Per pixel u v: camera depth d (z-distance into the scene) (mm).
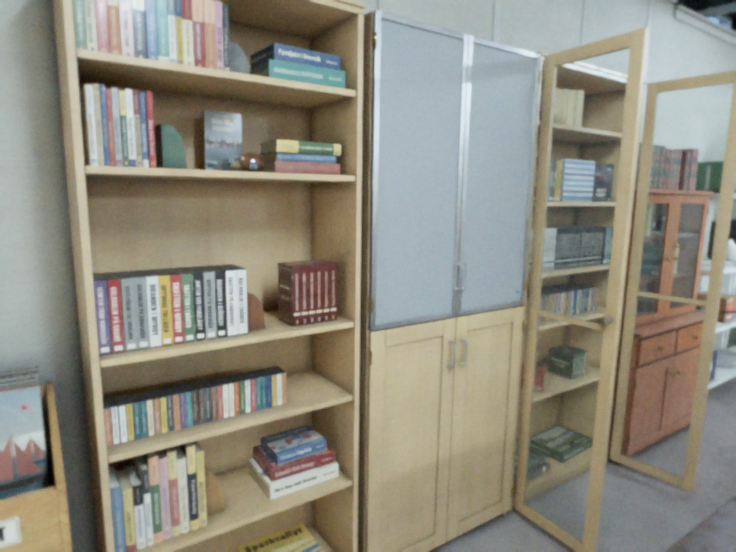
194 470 1462
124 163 1251
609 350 1821
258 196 1732
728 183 2196
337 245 1715
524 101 1949
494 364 2076
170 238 1588
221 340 1432
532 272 2098
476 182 1865
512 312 2082
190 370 1686
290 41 1716
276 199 1771
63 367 1485
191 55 1295
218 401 1495
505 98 1888
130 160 1258
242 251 1728
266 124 1711
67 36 1104
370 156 1599
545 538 2146
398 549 1913
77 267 1338
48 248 1421
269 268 1794
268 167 1563
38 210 1394
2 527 1056
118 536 1368
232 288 1456
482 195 1893
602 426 1867
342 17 1537
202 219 1636
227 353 1751
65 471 1529
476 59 1777
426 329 1820
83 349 1403
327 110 1698
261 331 1532
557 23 2502
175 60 1275
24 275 1398
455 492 2043
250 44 1641
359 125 1559
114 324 1291
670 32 3108
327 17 1539
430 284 1808
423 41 1636
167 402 1410
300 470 1697
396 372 1777
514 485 2270
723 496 2462
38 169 1380
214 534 1487
